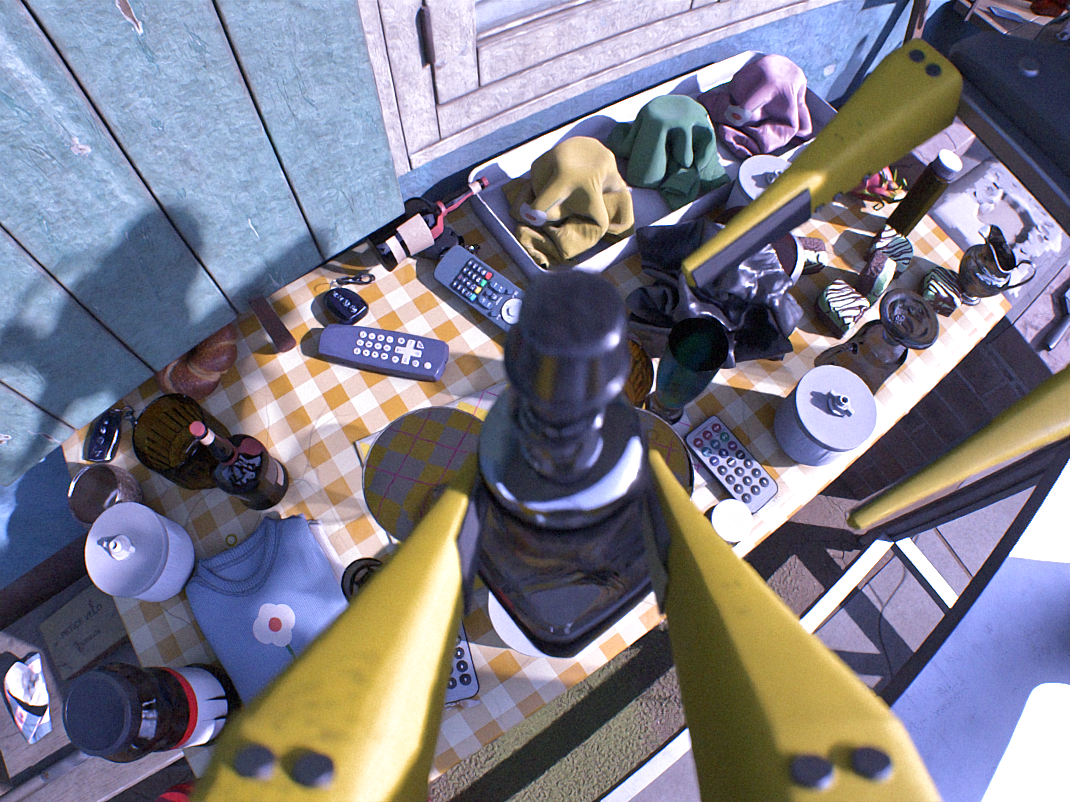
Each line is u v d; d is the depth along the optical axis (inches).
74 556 36.93
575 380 2.85
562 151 27.75
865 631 51.27
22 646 34.15
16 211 14.48
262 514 25.16
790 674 2.56
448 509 4.33
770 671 2.59
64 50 12.37
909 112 5.49
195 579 22.61
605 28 27.80
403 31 21.77
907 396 28.15
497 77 26.70
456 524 4.16
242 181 19.88
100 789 30.98
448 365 28.15
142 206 17.71
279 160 20.48
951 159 26.69
